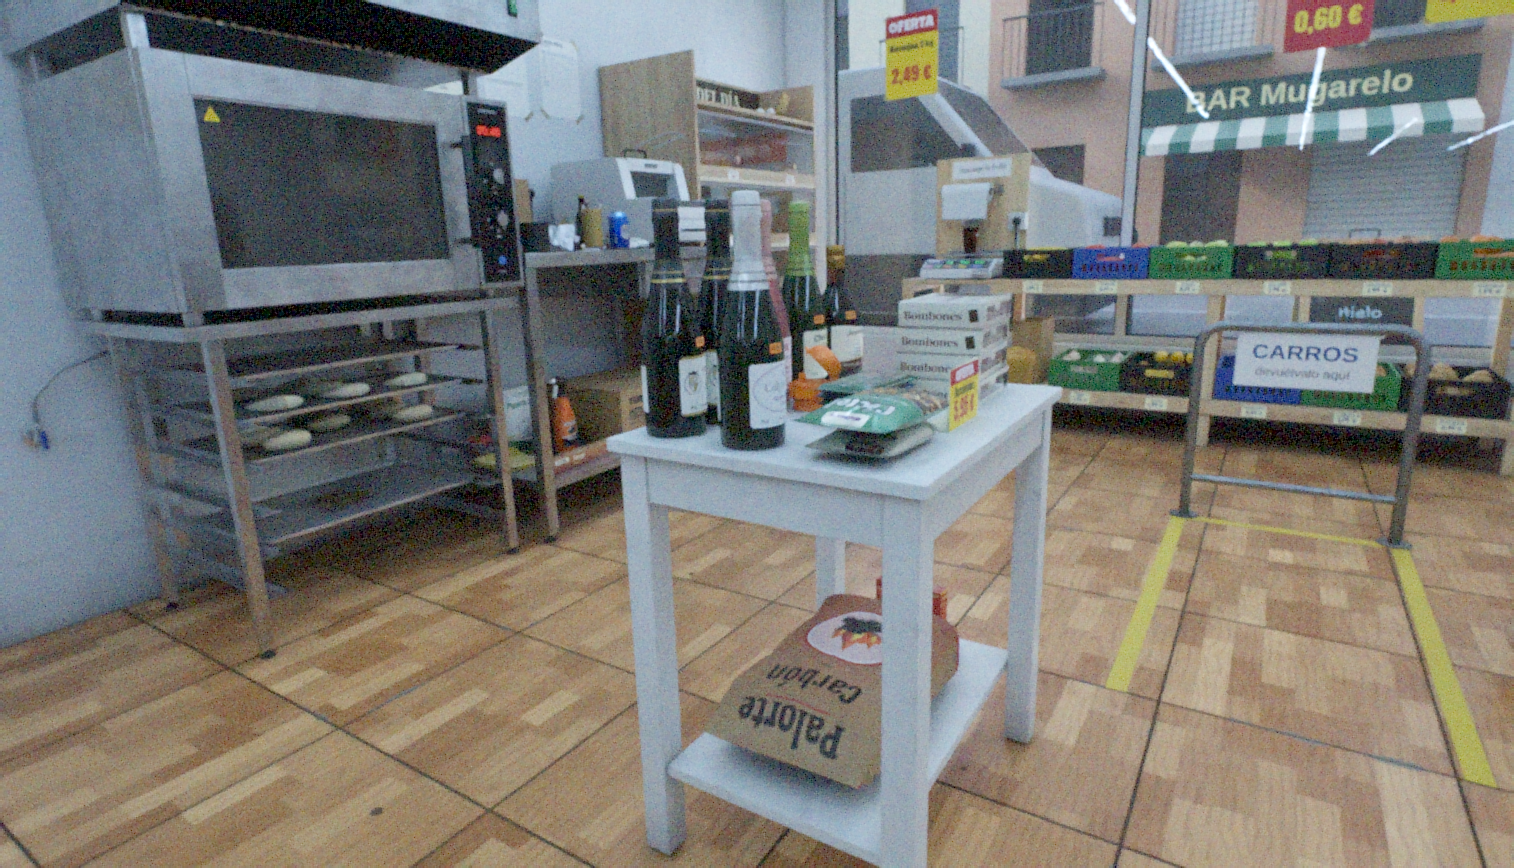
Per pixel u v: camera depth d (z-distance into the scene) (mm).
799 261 1300
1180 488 2580
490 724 1570
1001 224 4093
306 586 2249
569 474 2555
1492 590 1998
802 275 1299
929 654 936
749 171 3529
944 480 884
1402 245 2919
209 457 1939
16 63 1863
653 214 1039
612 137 3422
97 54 1837
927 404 968
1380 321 3880
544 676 1739
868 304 7643
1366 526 2441
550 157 3223
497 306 2255
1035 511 1354
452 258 2077
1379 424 3034
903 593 896
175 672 1805
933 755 1184
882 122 7193
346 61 1980
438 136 2010
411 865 1217
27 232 1908
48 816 1350
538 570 2309
